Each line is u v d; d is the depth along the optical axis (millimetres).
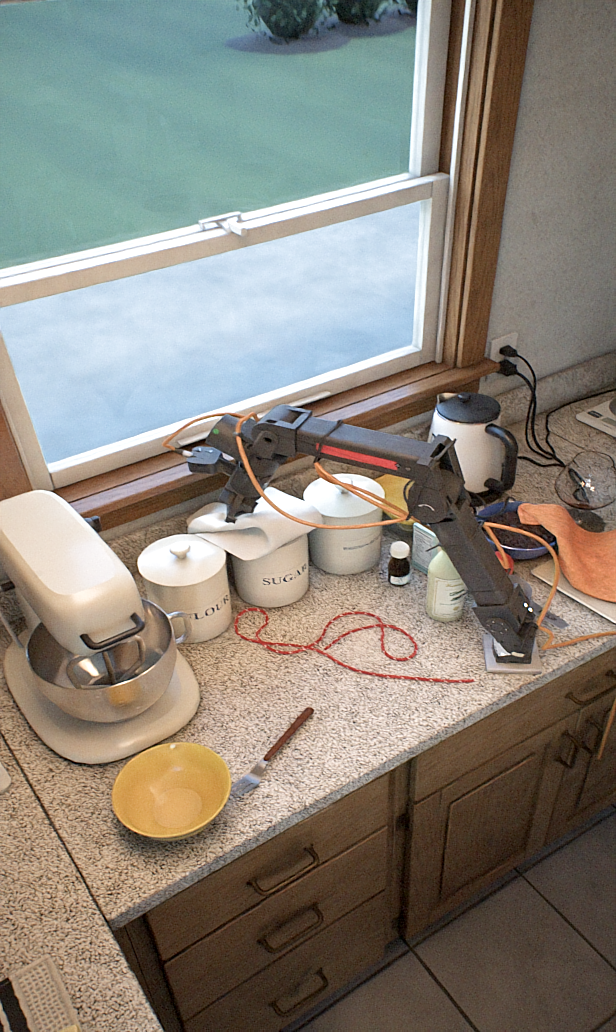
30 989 1104
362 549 1619
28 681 1438
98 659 1429
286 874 1398
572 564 1596
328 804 1314
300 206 1523
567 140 1651
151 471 1590
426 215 1649
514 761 1642
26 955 1137
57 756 1364
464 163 1581
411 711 1405
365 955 1806
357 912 1653
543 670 1463
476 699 1420
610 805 2242
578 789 1964
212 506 1613
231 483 1451
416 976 1942
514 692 1437
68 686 1385
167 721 1368
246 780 1312
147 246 1402
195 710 1399
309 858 1410
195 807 1275
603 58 1585
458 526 1304
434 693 1432
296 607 1600
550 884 2088
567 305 1933
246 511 1461
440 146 1610
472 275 1701
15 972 1120
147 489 1549
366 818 1439
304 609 1595
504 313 1839
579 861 2130
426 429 1899
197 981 1443
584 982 1928
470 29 1446
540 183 1677
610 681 1660
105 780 1326
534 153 1626
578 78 1581
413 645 1516
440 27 1472
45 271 1334
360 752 1347
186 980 1418
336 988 1821
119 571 1203
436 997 1910
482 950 1979
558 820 1981
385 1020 1880
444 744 1435
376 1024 1875
